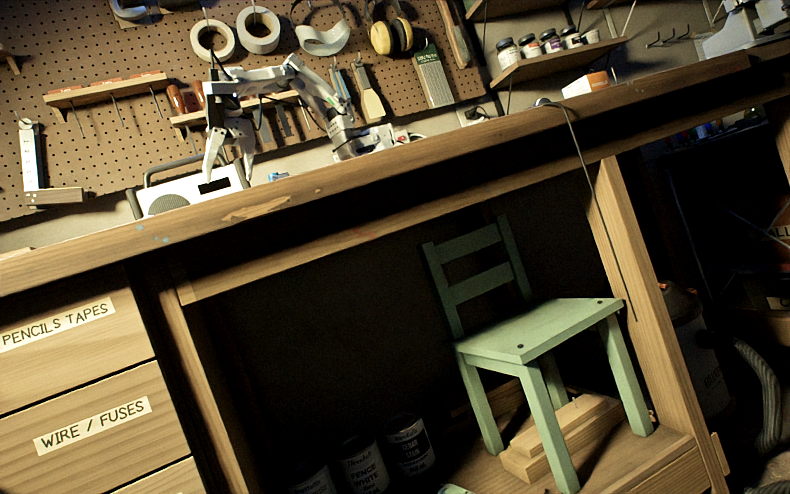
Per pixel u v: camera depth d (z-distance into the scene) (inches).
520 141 31.18
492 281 42.67
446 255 40.97
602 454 35.43
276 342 48.18
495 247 52.08
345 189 25.06
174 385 23.36
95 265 21.03
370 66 52.19
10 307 20.86
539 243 59.39
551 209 60.42
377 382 51.19
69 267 20.70
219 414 23.91
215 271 24.43
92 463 21.34
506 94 59.76
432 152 26.89
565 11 63.83
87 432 21.37
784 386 48.77
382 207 27.69
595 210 35.48
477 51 58.75
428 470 41.86
